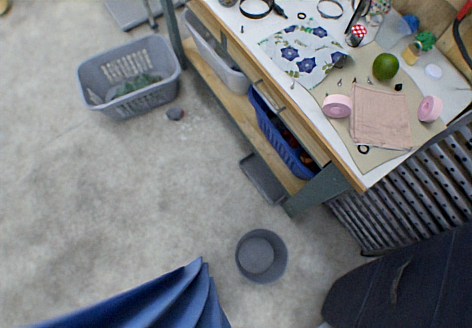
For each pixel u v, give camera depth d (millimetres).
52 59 1784
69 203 1440
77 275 1313
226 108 1470
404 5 772
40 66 1765
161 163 1524
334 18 780
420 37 707
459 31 662
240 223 1414
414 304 681
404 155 630
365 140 625
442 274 662
